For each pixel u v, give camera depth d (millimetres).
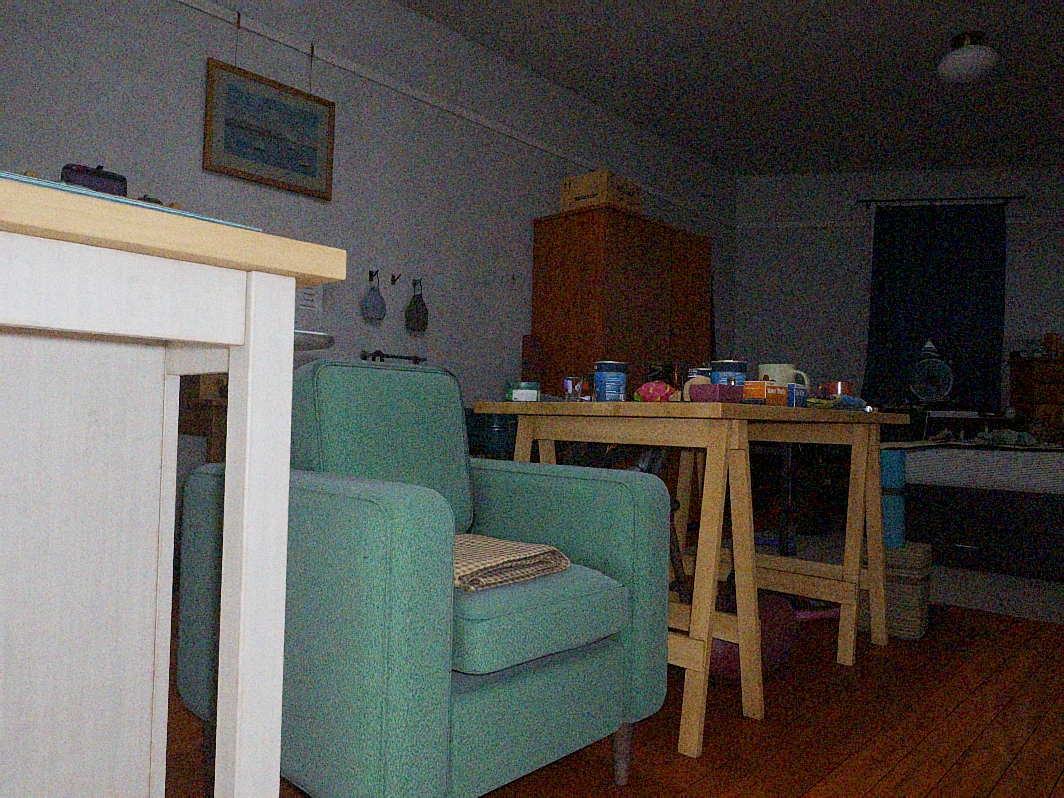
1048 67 4513
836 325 6437
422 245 4084
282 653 711
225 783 691
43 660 807
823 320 6457
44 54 2795
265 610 698
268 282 700
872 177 6423
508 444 3786
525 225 4671
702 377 1981
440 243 4175
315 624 1052
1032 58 4408
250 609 687
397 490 1008
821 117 5327
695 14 4021
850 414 2018
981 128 5453
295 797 1352
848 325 6420
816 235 6487
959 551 3670
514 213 4600
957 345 6196
